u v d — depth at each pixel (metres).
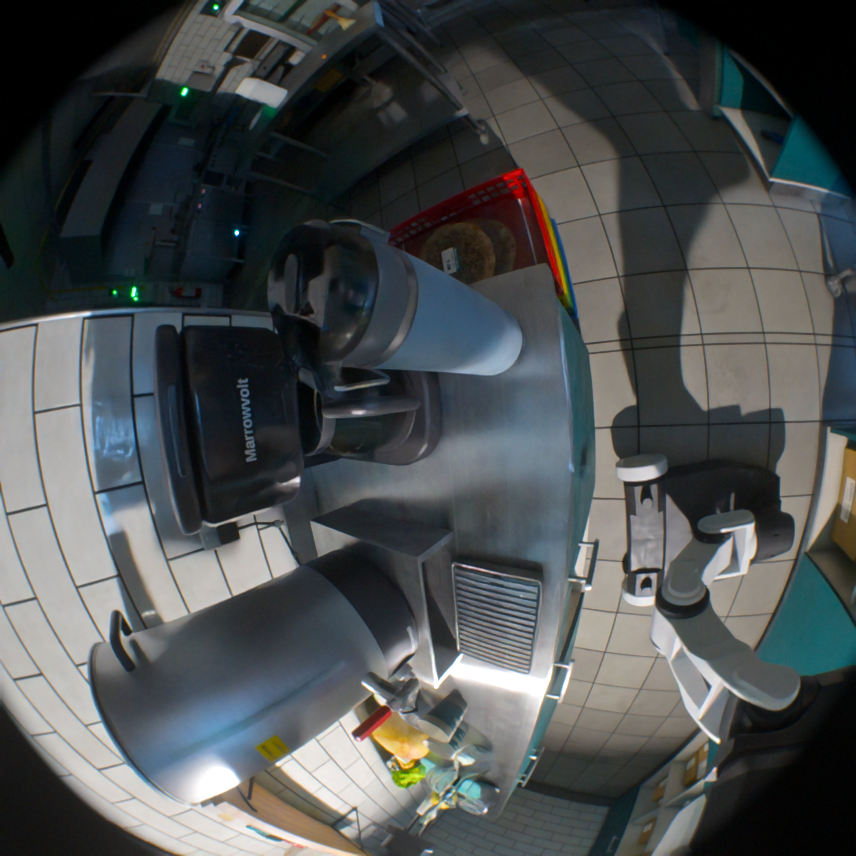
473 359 0.223
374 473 0.482
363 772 0.612
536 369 0.295
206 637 0.201
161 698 0.115
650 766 0.665
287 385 0.213
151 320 0.342
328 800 0.450
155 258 2.347
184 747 0.092
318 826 0.297
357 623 0.298
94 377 0.264
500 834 0.753
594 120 0.626
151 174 1.799
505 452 0.333
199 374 0.157
